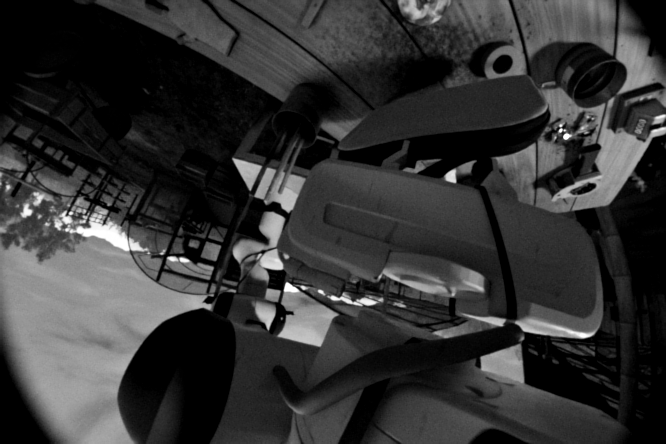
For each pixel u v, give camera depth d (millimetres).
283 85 321
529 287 57
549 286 56
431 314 6326
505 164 377
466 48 185
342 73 281
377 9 169
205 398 56
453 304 100
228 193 2212
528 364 2341
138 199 6927
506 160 363
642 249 1263
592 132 181
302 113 280
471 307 79
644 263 1454
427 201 88
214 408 56
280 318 419
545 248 62
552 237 63
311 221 97
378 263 79
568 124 209
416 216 86
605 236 614
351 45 228
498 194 90
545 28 110
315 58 260
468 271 57
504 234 71
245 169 656
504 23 132
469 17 144
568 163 283
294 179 669
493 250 71
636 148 147
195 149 1869
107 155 968
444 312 7288
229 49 235
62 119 444
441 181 93
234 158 590
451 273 58
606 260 1356
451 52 199
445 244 78
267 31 213
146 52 667
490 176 101
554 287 55
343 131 428
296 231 97
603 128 170
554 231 64
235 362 80
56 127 651
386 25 188
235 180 2295
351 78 288
